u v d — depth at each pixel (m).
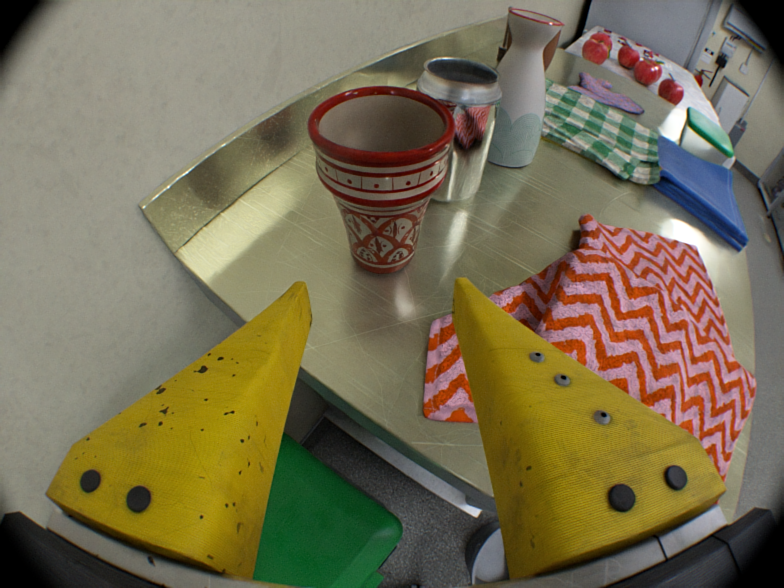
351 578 0.415
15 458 0.158
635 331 0.189
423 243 0.265
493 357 0.065
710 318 0.222
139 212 0.221
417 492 0.917
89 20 0.102
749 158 1.938
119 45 0.132
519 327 0.073
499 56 0.505
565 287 0.200
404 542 0.832
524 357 0.063
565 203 0.296
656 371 0.173
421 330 0.226
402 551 0.816
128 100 0.163
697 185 0.306
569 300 0.193
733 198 0.299
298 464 0.519
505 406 0.055
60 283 0.178
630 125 0.361
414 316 0.231
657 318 0.192
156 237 0.248
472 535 0.837
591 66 0.561
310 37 0.262
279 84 0.271
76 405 0.225
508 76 0.253
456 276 0.249
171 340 0.319
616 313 0.195
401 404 0.199
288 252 0.261
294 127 0.306
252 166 0.290
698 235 0.285
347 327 0.227
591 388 0.053
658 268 0.238
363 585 0.419
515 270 0.252
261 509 0.051
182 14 0.154
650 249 0.258
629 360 0.177
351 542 0.447
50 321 0.178
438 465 0.182
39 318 0.168
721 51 1.471
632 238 0.266
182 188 0.236
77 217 0.172
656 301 0.195
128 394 0.288
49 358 0.185
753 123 1.682
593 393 0.052
